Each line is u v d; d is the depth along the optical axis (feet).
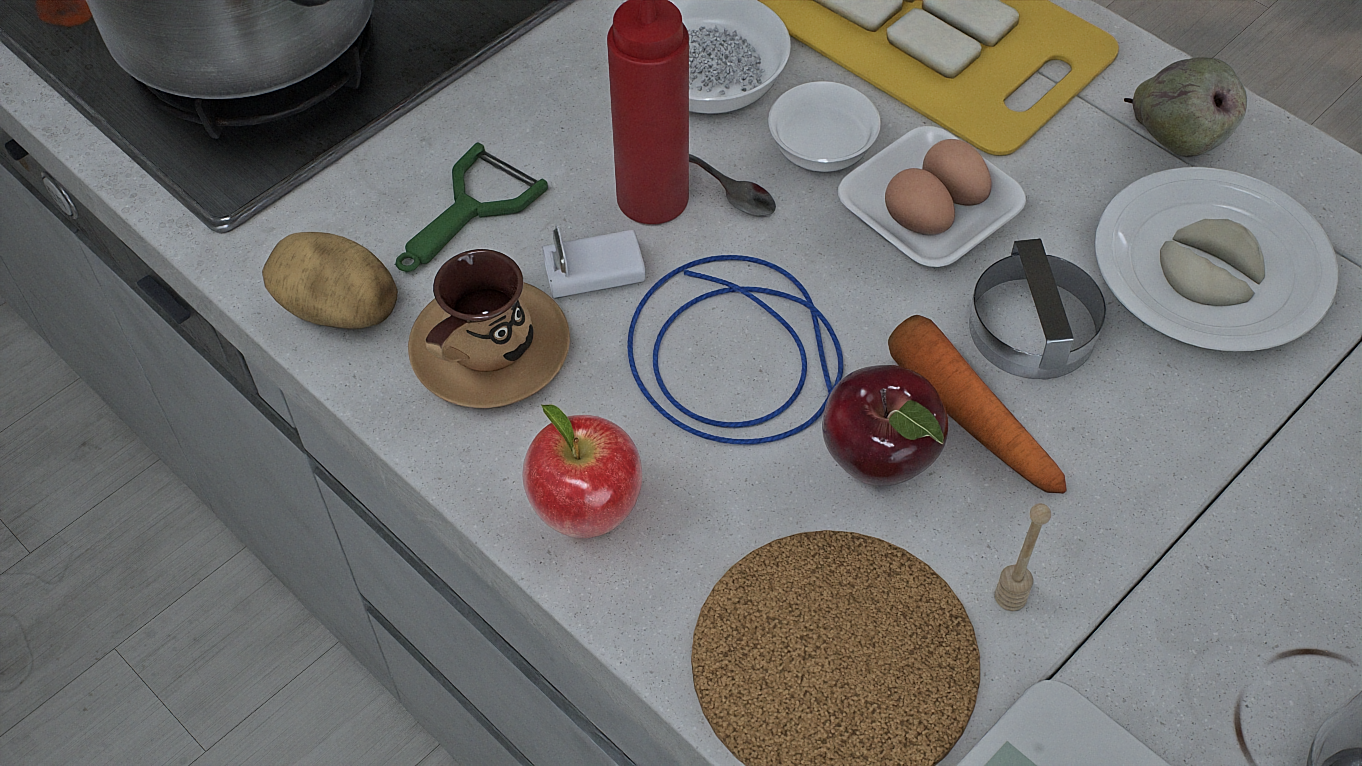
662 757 3.551
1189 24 8.324
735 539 3.346
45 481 6.788
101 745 6.092
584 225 3.857
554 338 3.624
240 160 3.962
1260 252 3.702
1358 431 3.481
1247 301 3.662
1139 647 3.189
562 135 4.032
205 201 3.884
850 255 3.790
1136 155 3.964
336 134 4.009
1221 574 3.282
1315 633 3.202
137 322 4.935
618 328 3.674
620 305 3.713
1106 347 3.622
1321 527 3.343
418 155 3.999
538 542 3.349
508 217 3.875
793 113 4.021
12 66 4.206
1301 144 3.978
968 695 3.100
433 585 4.192
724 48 4.147
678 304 3.712
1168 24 8.326
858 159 3.912
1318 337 3.630
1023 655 3.183
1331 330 3.641
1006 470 3.435
